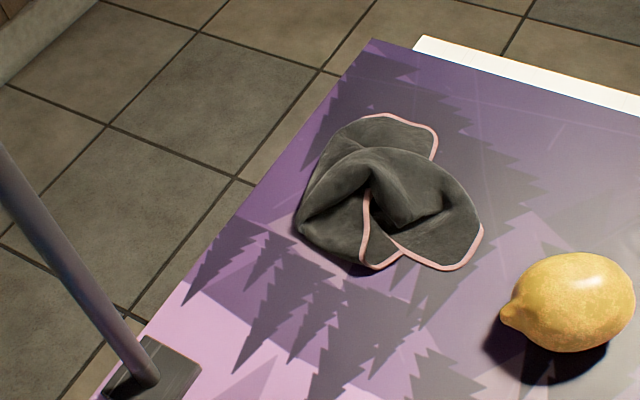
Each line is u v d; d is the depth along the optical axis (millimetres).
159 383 575
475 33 2105
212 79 2112
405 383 564
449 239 635
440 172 654
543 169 678
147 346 596
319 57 2118
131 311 1652
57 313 1671
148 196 1861
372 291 618
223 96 2062
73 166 1958
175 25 2297
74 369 1577
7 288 1732
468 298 603
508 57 2027
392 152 664
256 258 653
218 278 644
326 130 741
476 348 575
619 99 725
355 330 597
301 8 2271
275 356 591
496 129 715
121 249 1765
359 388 565
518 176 676
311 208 652
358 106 757
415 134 711
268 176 711
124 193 1877
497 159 691
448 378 562
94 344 1610
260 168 1876
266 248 658
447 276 618
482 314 593
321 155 699
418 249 635
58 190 1910
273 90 2053
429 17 2173
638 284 593
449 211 646
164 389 571
